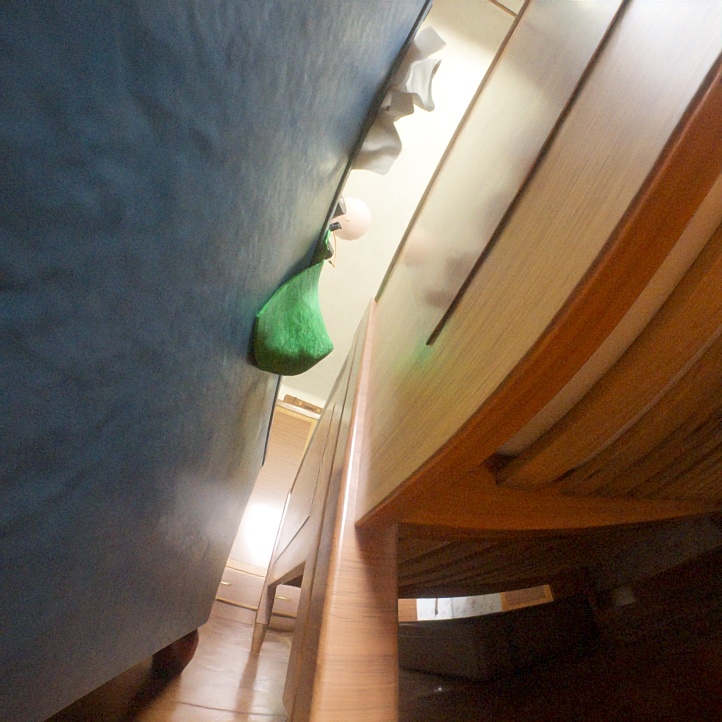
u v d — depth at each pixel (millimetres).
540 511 246
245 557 1309
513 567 639
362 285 2629
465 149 232
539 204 82
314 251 338
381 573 125
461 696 242
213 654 331
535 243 79
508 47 214
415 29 175
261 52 54
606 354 171
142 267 61
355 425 219
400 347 203
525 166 96
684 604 365
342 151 223
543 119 88
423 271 215
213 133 61
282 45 60
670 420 200
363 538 141
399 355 198
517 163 105
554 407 205
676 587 605
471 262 125
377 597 112
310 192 199
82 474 50
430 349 143
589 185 57
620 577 878
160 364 89
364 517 136
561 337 63
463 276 129
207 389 151
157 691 137
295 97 92
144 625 90
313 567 152
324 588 111
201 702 148
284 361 276
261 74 62
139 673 156
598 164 54
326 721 53
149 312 72
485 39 1245
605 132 52
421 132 1782
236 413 243
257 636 483
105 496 62
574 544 523
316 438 619
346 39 93
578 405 199
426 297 179
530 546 494
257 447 471
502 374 76
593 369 180
